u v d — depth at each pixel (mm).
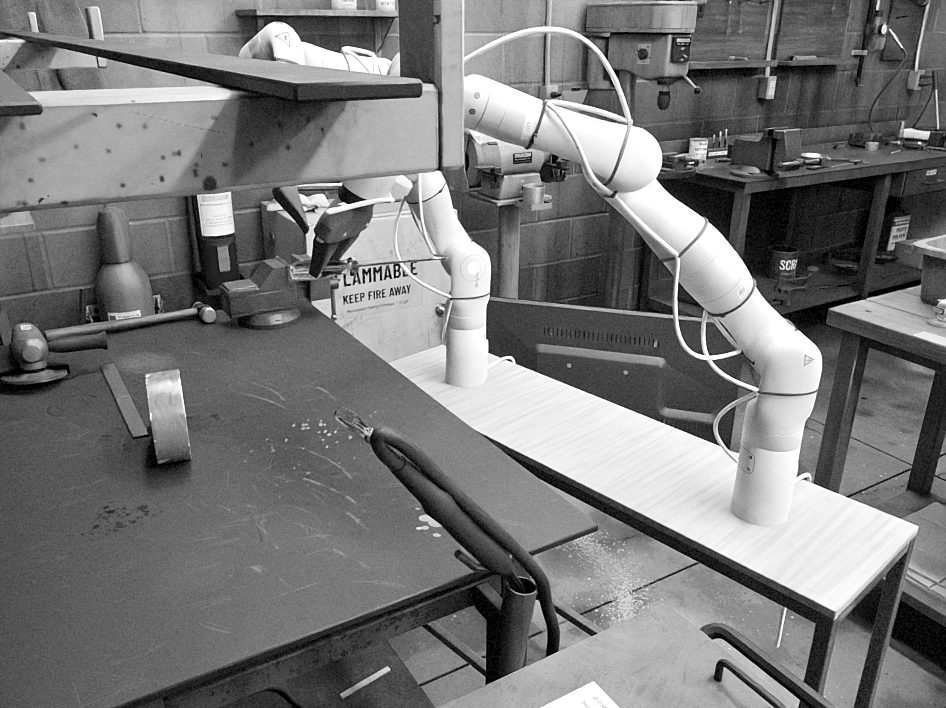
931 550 2141
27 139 218
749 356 1303
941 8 4731
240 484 1239
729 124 4145
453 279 1745
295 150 257
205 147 243
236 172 250
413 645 2119
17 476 1258
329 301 2758
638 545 2530
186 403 1501
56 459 1307
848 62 4281
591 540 2552
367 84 216
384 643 1796
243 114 245
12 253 2643
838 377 2050
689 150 3965
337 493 1216
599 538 2564
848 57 4450
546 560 2457
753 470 1318
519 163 3133
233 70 260
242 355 1719
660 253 1205
